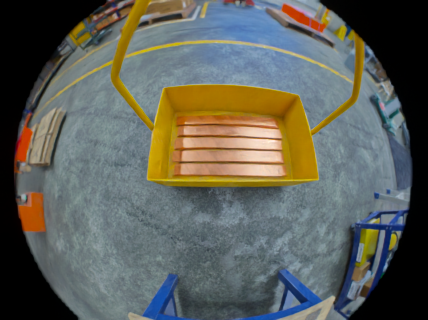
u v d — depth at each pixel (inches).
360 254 17.13
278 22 46.90
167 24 43.47
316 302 9.15
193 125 26.25
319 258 22.18
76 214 24.34
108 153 27.65
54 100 36.30
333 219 24.05
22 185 25.25
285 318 8.18
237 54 34.43
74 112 31.62
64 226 23.27
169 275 21.65
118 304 19.16
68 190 25.66
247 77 31.83
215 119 25.63
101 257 22.33
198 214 25.02
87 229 23.69
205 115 25.83
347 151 27.63
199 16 45.46
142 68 33.77
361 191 25.12
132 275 21.87
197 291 21.54
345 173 26.32
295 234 23.84
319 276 20.97
